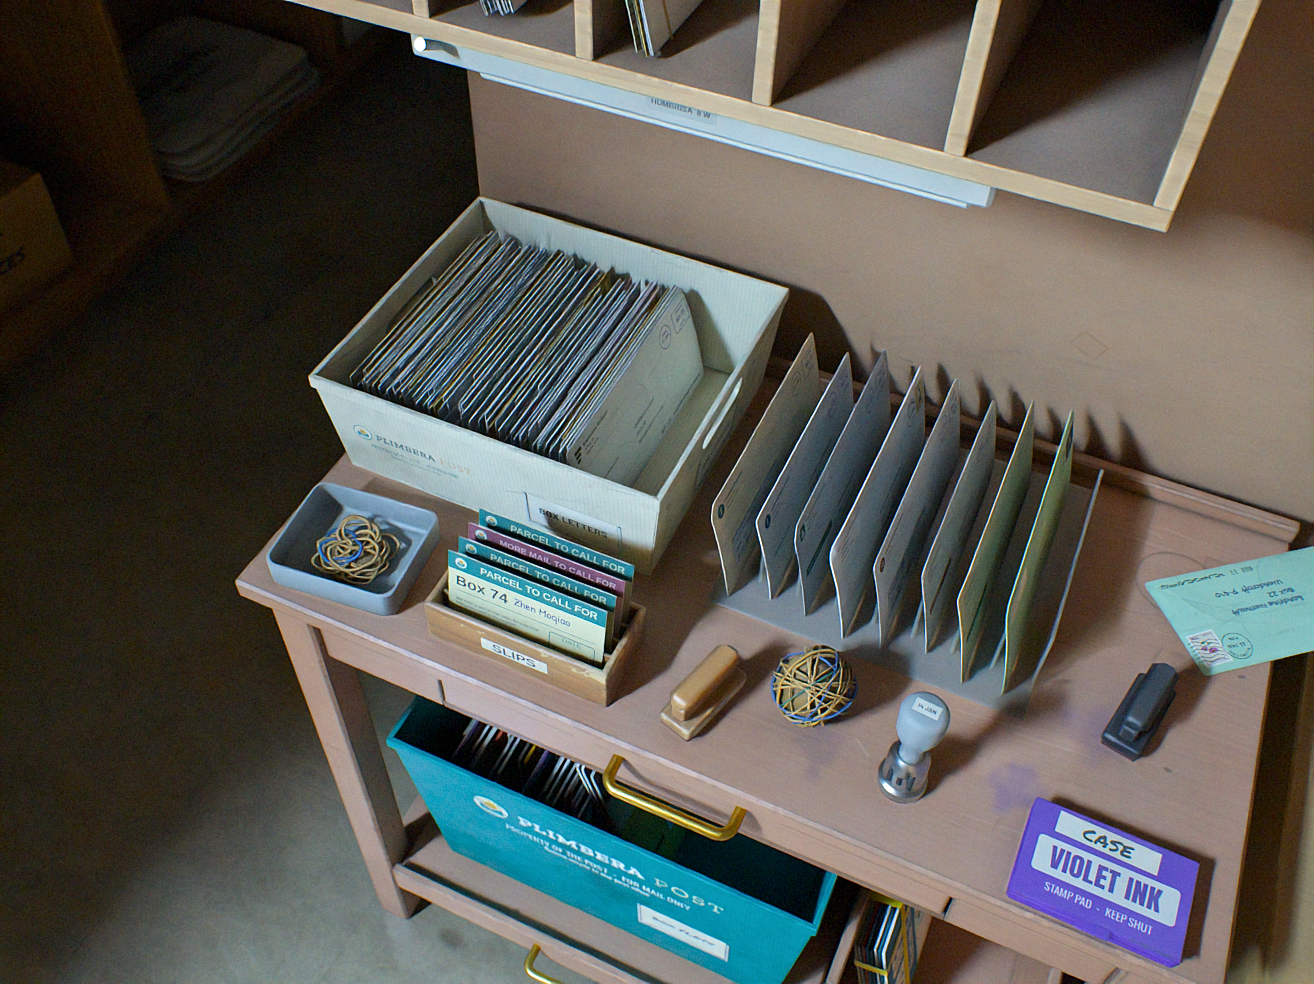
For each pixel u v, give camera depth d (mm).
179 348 2302
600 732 961
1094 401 1130
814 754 951
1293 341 1004
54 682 1817
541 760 1338
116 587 1933
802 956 1416
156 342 2311
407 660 1013
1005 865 894
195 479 2086
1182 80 772
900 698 986
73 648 1857
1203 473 1134
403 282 1134
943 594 1022
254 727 1773
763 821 989
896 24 812
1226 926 866
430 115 2840
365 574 1048
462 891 1460
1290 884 961
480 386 1072
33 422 2168
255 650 1860
